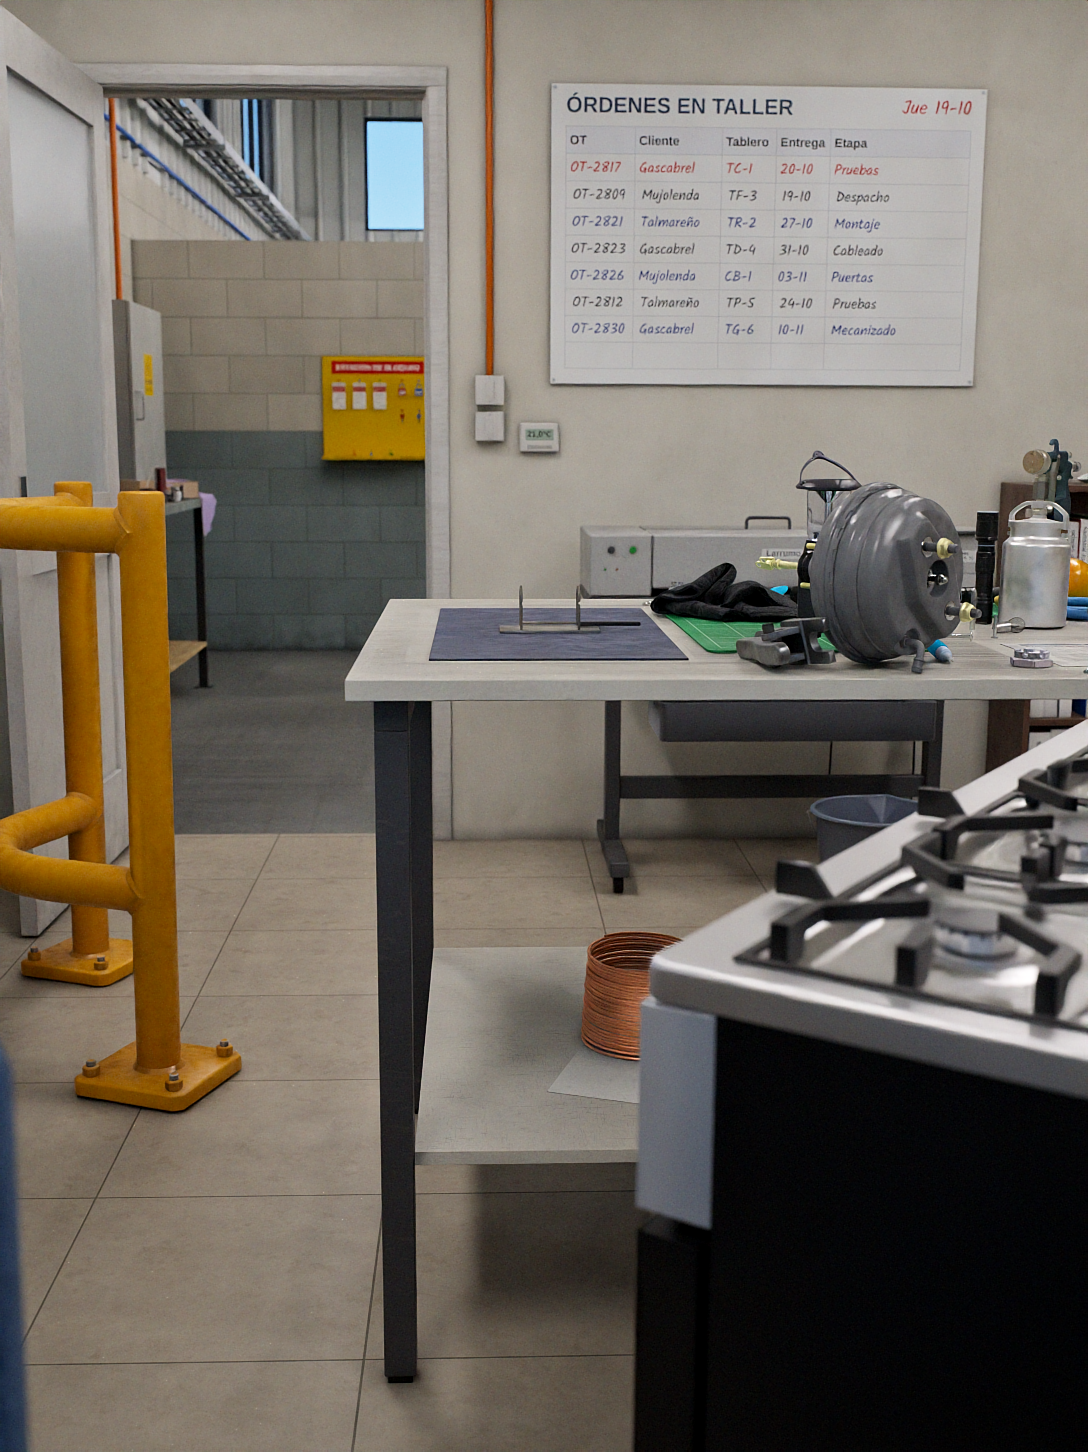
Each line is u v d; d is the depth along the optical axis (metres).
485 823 4.627
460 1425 1.881
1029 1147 0.717
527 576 4.501
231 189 11.497
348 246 8.353
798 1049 0.776
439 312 4.351
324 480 8.569
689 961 0.815
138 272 8.337
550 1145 1.956
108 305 4.288
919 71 4.293
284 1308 2.133
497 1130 1.998
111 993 3.340
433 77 4.240
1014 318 4.422
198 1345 2.045
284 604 8.681
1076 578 2.574
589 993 2.261
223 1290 2.178
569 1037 2.310
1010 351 4.438
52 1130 2.678
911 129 4.308
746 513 4.492
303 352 8.443
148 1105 2.756
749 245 4.348
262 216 12.523
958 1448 0.759
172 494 6.679
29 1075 2.908
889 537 1.789
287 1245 2.300
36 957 3.439
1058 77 4.309
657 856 4.452
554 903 4.000
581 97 4.261
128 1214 2.390
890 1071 0.750
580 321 4.367
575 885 4.161
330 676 7.778
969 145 4.321
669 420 4.437
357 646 8.739
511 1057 2.234
